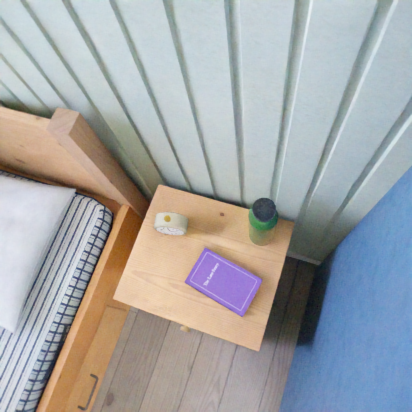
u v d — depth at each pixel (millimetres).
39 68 751
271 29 454
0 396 1013
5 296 1009
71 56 660
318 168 761
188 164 958
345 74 482
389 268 544
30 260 1058
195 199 1087
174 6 480
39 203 1087
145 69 636
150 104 731
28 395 1011
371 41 428
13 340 1063
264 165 816
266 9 428
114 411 1373
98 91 751
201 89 625
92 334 1208
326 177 771
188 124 757
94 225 1155
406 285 458
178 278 1014
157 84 655
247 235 1032
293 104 587
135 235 1344
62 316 1076
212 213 1066
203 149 855
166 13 488
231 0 441
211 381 1370
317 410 732
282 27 445
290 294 1443
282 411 1211
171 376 1392
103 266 1156
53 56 680
